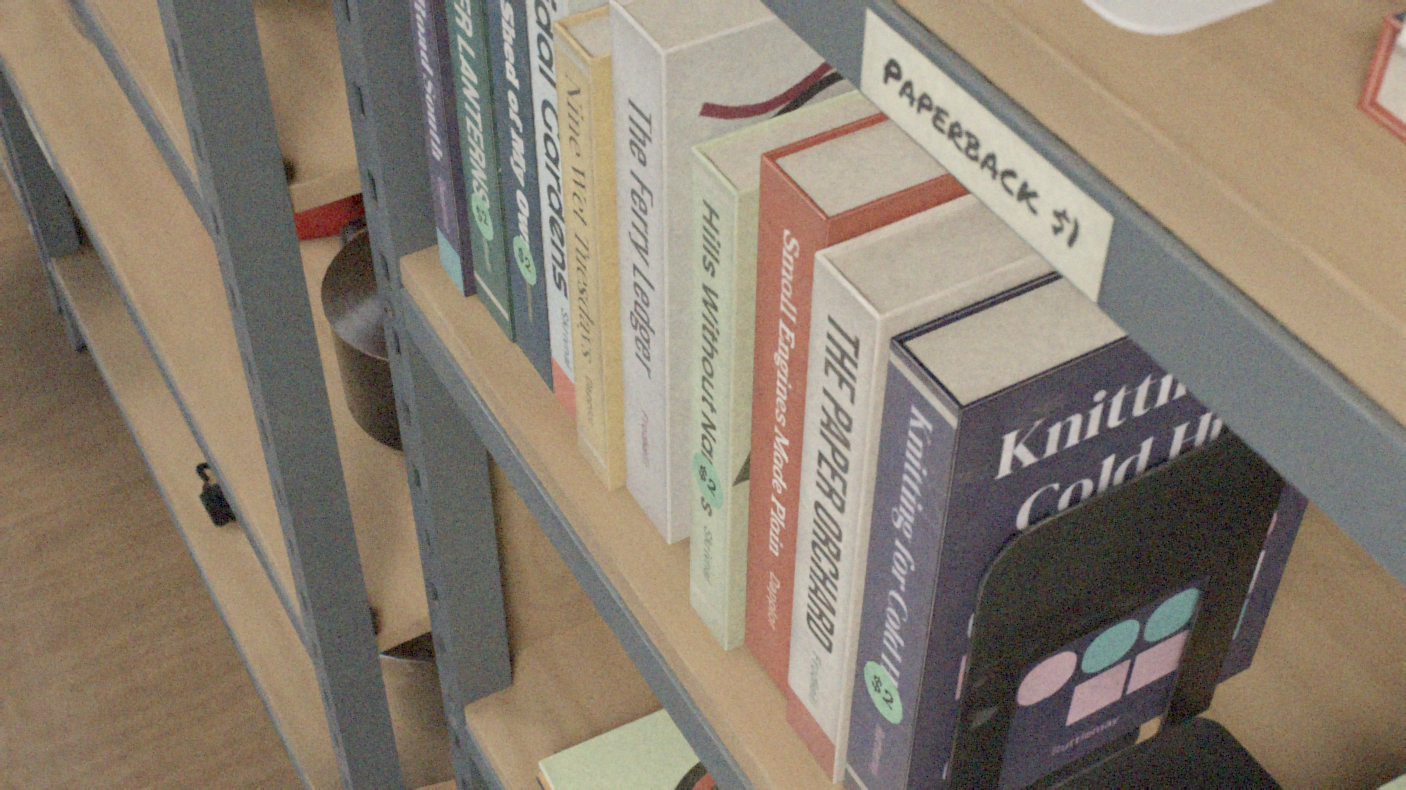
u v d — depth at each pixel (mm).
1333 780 656
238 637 1609
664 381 672
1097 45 353
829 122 572
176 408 1811
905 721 580
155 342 1365
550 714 1111
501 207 767
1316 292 310
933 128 394
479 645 1085
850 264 514
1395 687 685
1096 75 346
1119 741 666
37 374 2048
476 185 783
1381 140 331
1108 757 661
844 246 516
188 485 1736
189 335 1356
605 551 735
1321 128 334
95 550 1861
